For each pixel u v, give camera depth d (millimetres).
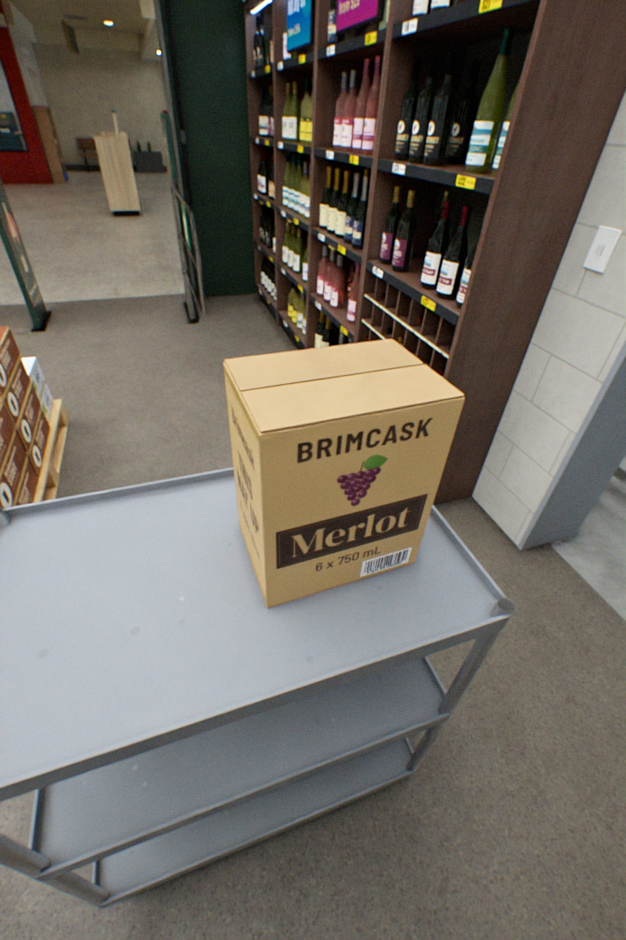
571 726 1302
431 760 1218
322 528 562
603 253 1277
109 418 2519
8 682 535
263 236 3801
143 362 3105
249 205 3928
